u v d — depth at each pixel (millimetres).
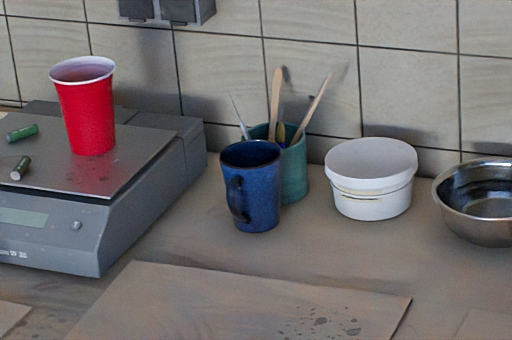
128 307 1885
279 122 2039
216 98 2256
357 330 1790
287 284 1901
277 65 2183
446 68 2070
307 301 1860
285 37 2156
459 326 1788
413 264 1927
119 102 2337
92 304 1908
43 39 2343
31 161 2074
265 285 1903
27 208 1998
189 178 2164
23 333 1861
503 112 2064
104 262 1955
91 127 2047
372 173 2011
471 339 1753
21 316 1888
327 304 1850
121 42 2282
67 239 1954
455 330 1782
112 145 2083
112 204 1963
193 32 2220
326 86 2165
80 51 2323
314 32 2132
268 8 2145
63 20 2311
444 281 1883
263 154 2052
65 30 2316
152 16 2164
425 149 2144
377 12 2074
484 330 1767
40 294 1942
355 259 1951
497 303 1827
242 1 2158
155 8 2161
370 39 2099
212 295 1893
